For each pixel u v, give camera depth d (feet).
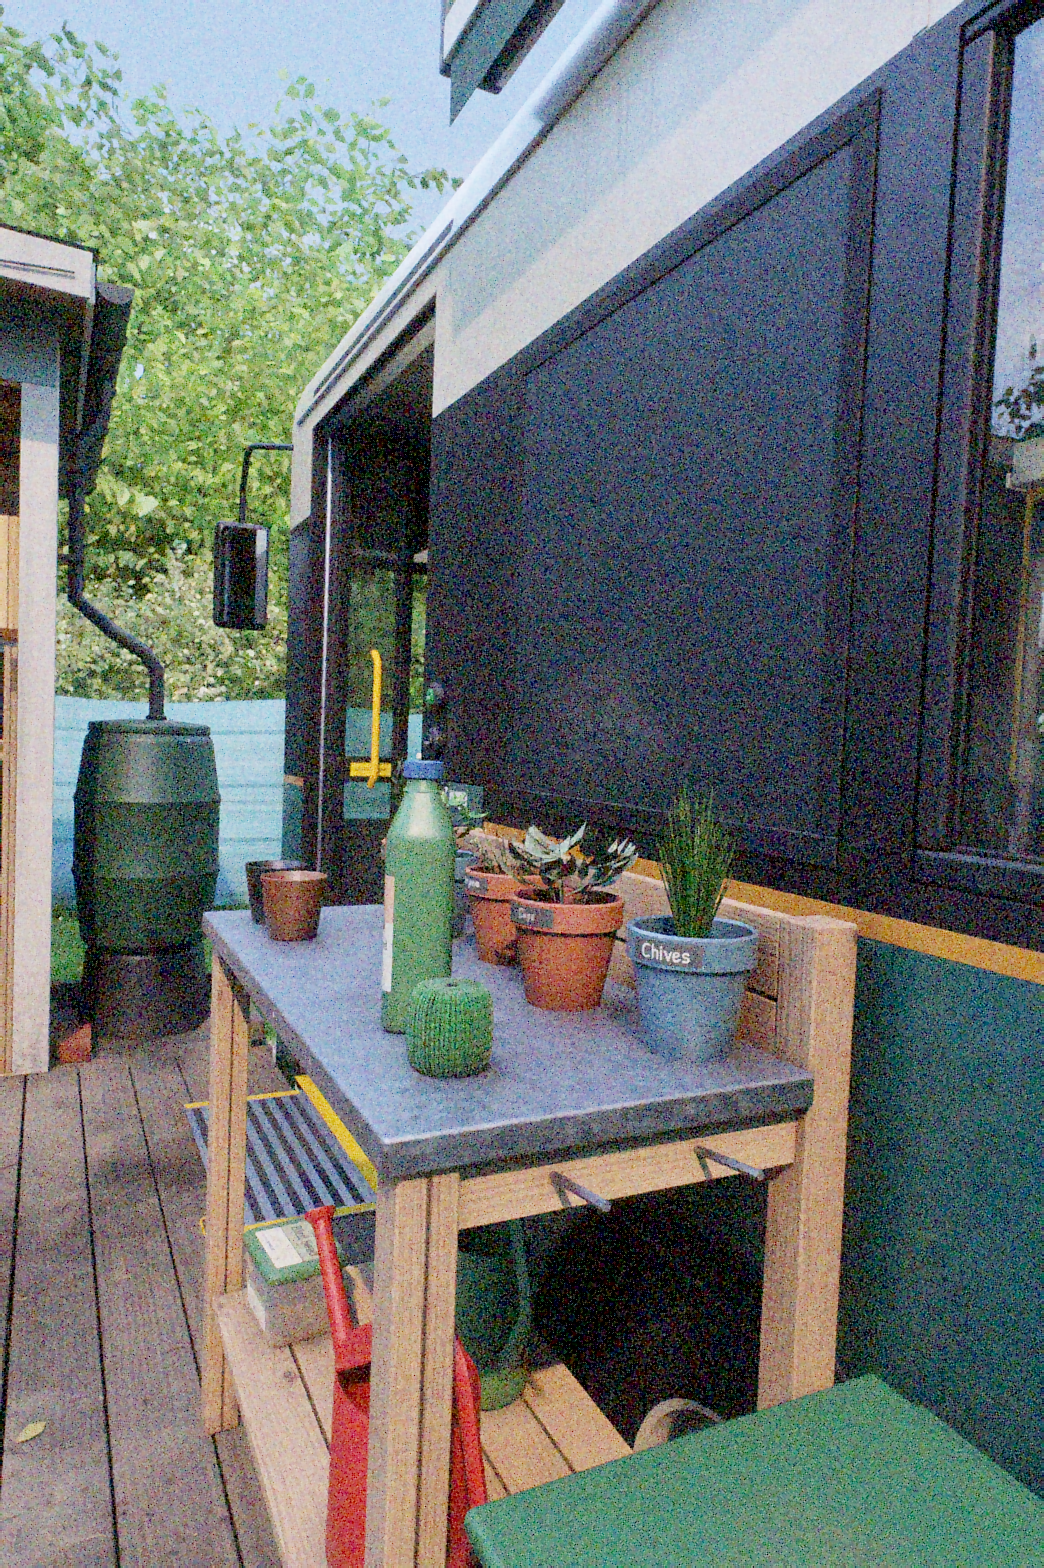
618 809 4.405
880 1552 2.052
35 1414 5.074
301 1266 4.559
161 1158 8.088
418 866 3.057
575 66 4.951
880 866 3.034
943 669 2.839
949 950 2.798
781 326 3.477
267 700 24.346
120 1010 11.059
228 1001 4.876
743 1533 2.086
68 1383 5.318
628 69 4.444
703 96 3.926
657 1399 4.335
